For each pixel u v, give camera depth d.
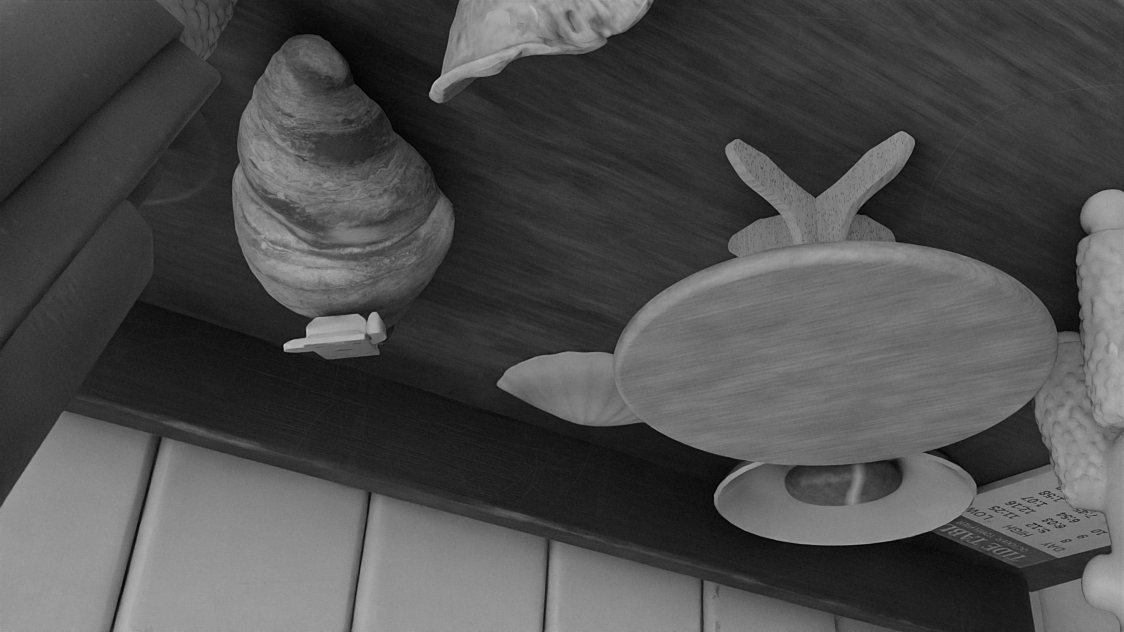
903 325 0.280
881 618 0.565
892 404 0.317
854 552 0.571
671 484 0.523
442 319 0.419
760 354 0.297
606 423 0.469
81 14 0.055
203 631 0.410
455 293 0.403
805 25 0.283
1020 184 0.333
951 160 0.326
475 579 0.480
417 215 0.323
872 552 0.578
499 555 0.491
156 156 0.052
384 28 0.292
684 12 0.282
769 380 0.309
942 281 0.262
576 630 0.496
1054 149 0.319
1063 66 0.291
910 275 0.261
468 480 0.464
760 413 0.327
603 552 0.500
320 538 0.450
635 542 0.497
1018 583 0.634
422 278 0.335
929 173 0.331
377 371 0.458
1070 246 0.359
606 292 0.397
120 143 0.050
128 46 0.056
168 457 0.430
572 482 0.492
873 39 0.286
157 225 0.375
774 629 0.559
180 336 0.421
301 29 0.293
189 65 0.061
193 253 0.389
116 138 0.050
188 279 0.404
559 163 0.336
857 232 0.343
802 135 0.320
